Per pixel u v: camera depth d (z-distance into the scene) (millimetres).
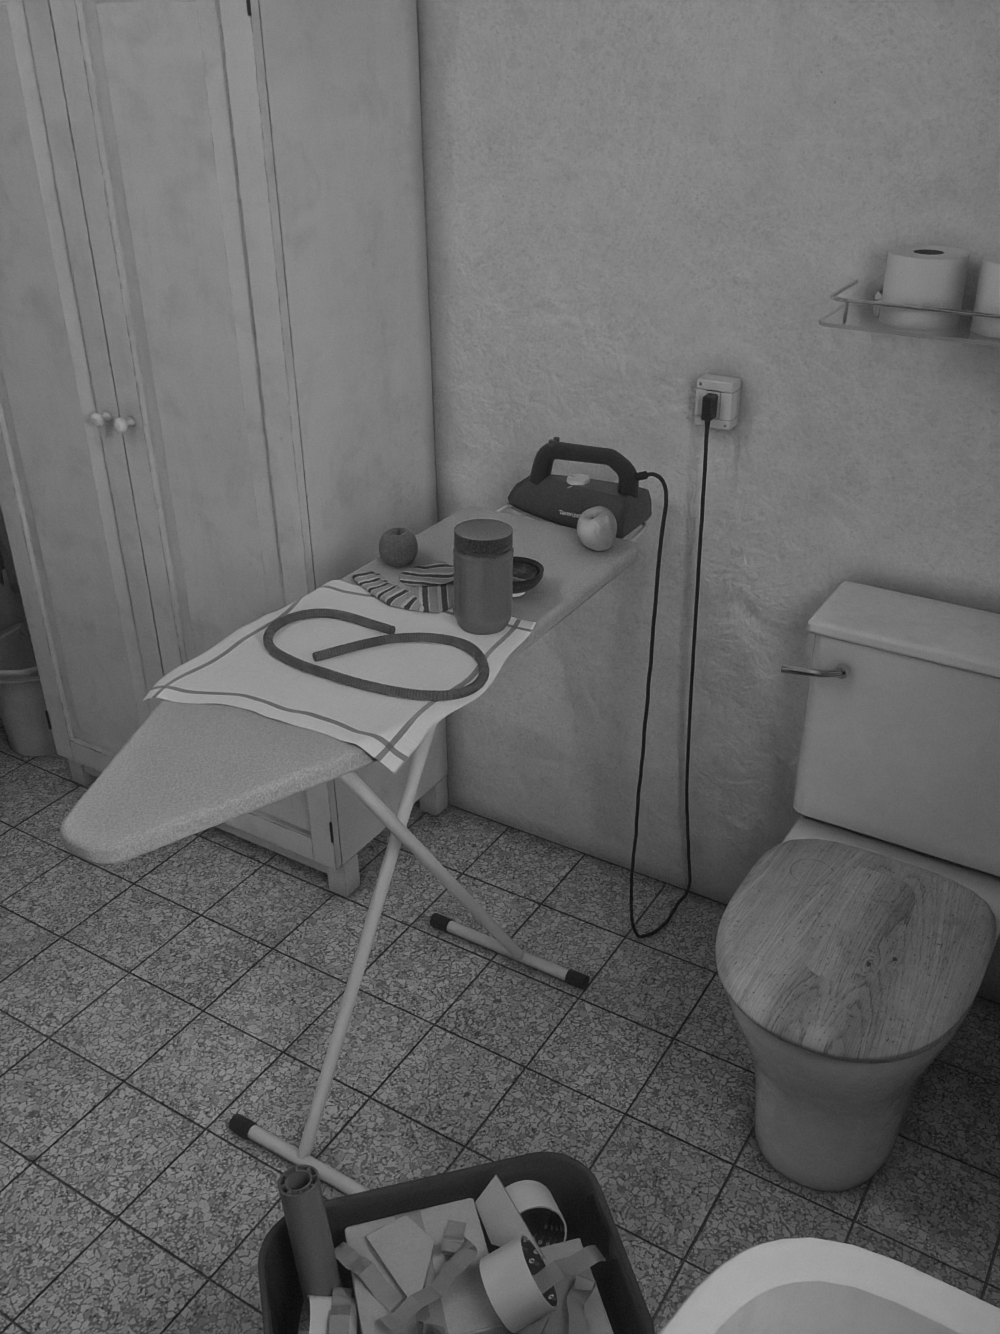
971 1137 2020
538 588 1879
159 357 2154
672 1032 2233
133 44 1890
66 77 1991
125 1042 2229
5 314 2330
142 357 2186
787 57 1789
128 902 2576
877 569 2053
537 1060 2178
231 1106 2096
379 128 2056
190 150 1919
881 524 2015
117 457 2330
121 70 1925
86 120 2008
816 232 1871
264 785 1418
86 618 2615
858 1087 1687
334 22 1902
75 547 2527
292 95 1863
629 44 1904
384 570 1946
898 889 1876
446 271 2257
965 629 1898
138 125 1954
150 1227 1891
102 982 2366
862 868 1922
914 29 1685
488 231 2175
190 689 1614
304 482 2117
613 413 2197
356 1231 1351
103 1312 1769
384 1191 1370
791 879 1903
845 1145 1856
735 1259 919
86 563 2530
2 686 2965
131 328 2165
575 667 2493
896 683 1908
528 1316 1238
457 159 2148
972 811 1931
